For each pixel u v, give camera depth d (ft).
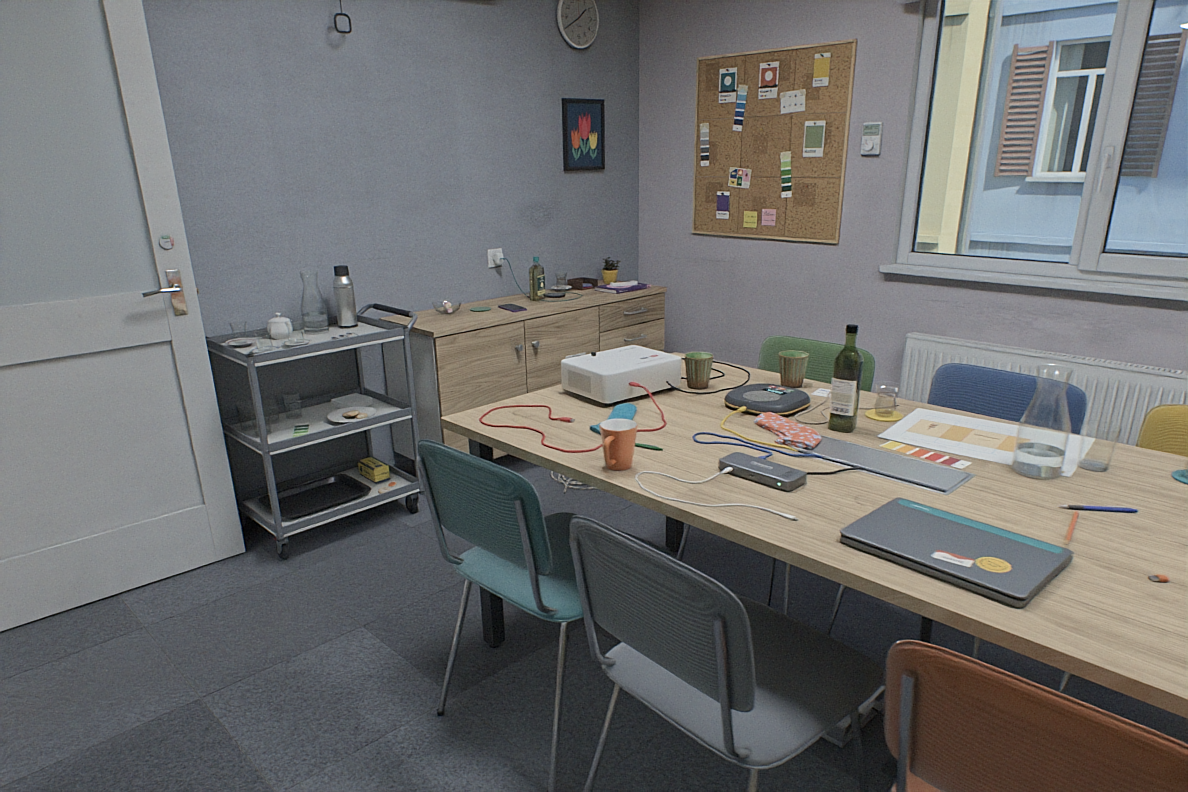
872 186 11.210
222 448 9.348
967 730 3.363
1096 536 4.745
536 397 7.655
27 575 8.305
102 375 8.363
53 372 8.061
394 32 10.430
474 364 10.843
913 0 9.989
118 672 7.616
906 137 10.755
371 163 10.632
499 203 12.234
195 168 9.154
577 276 13.734
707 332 13.978
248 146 9.500
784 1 11.457
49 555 8.398
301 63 9.702
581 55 12.670
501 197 12.234
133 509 8.892
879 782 6.125
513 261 12.686
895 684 3.581
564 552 6.618
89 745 6.670
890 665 3.575
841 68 11.068
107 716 7.015
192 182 9.166
